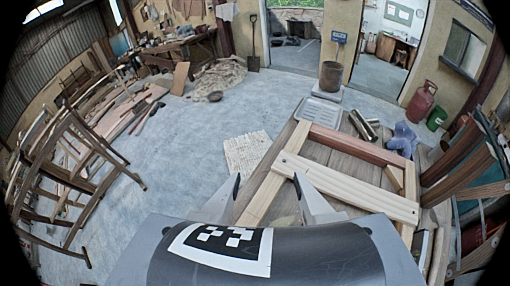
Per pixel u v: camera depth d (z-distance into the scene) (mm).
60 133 477
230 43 2581
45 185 1169
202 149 1514
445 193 190
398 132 446
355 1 1120
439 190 217
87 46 3873
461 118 774
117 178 1330
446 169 222
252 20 2044
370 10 2558
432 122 1241
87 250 665
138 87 3171
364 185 323
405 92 1510
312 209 92
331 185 340
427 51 921
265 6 1901
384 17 2440
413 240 221
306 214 98
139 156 1535
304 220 101
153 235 52
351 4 1178
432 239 195
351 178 343
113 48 4320
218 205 99
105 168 1446
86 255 610
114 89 3699
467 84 640
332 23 1509
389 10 2193
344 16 1349
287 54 3134
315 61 2779
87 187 907
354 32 1430
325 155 468
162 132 1773
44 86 2151
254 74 2524
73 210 955
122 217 1013
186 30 1997
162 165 1419
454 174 172
